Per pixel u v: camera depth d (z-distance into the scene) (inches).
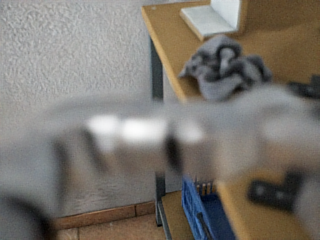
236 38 34.94
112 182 57.71
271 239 18.14
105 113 12.65
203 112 11.10
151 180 59.18
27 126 48.93
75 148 13.18
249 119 10.85
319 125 10.90
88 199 58.74
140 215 62.77
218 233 51.58
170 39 35.00
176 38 35.14
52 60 44.46
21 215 8.25
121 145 12.30
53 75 45.58
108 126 12.35
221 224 52.73
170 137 12.51
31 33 42.14
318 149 10.91
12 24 41.15
